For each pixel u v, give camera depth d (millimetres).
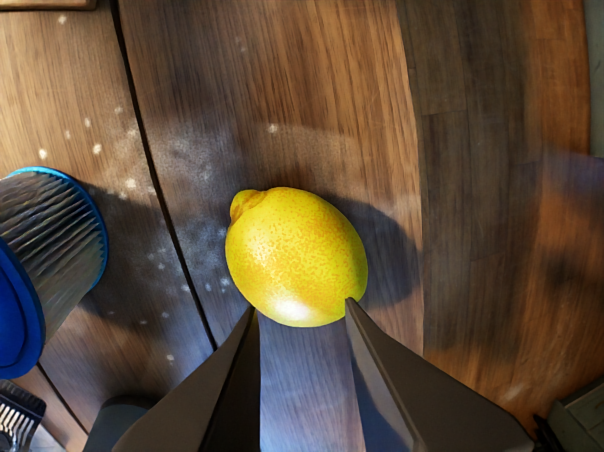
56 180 199
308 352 270
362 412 98
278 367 272
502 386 1515
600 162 1138
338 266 170
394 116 214
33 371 254
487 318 1322
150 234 224
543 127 1061
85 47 179
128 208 216
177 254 231
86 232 194
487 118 1031
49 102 187
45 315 142
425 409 59
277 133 211
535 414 1695
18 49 171
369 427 89
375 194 230
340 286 172
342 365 279
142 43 183
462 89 992
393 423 65
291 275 164
